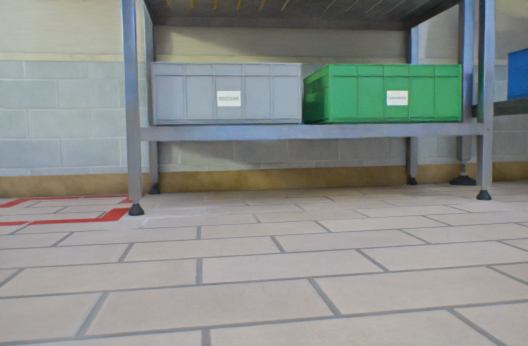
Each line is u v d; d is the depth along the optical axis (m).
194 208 1.139
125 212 1.091
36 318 0.440
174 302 0.478
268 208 1.118
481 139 1.184
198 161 1.509
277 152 1.550
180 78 1.100
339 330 0.401
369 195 1.333
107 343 0.383
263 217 0.990
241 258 0.651
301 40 1.545
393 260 0.626
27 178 1.425
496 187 1.473
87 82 1.437
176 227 0.893
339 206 1.129
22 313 0.454
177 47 1.481
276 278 0.554
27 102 1.413
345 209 1.080
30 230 0.886
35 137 1.423
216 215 1.027
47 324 0.425
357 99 1.173
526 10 1.672
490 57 1.164
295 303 0.469
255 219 0.967
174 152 1.494
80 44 1.433
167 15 1.450
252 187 1.541
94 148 1.453
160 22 1.454
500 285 0.513
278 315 0.438
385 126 1.130
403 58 1.600
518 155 1.698
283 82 1.141
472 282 0.525
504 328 0.399
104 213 1.083
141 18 1.457
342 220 0.937
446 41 1.630
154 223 0.940
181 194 1.441
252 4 1.348
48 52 1.419
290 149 1.556
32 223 0.961
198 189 1.512
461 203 1.140
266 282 0.540
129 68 1.024
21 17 1.401
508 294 0.483
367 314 0.436
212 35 1.496
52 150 1.433
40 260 0.658
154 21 1.451
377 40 1.588
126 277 0.569
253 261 0.634
